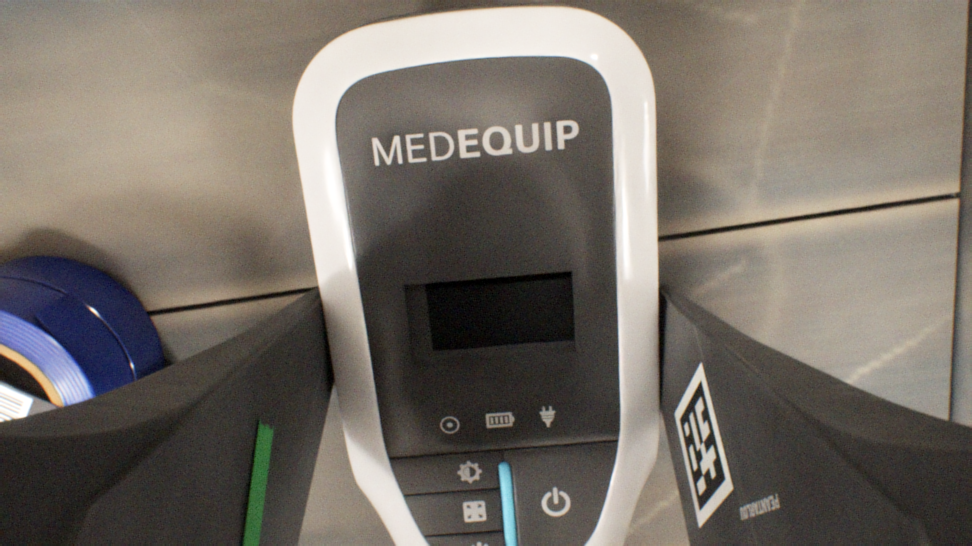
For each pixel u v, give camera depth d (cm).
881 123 17.8
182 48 17.2
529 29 11.9
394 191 12.5
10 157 18.0
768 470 9.2
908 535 6.3
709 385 11.4
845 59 17.3
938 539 6.0
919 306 19.2
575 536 14.5
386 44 11.9
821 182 18.2
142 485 7.3
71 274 18.1
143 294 19.1
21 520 5.7
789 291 19.1
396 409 13.8
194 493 8.5
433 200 12.6
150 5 16.9
